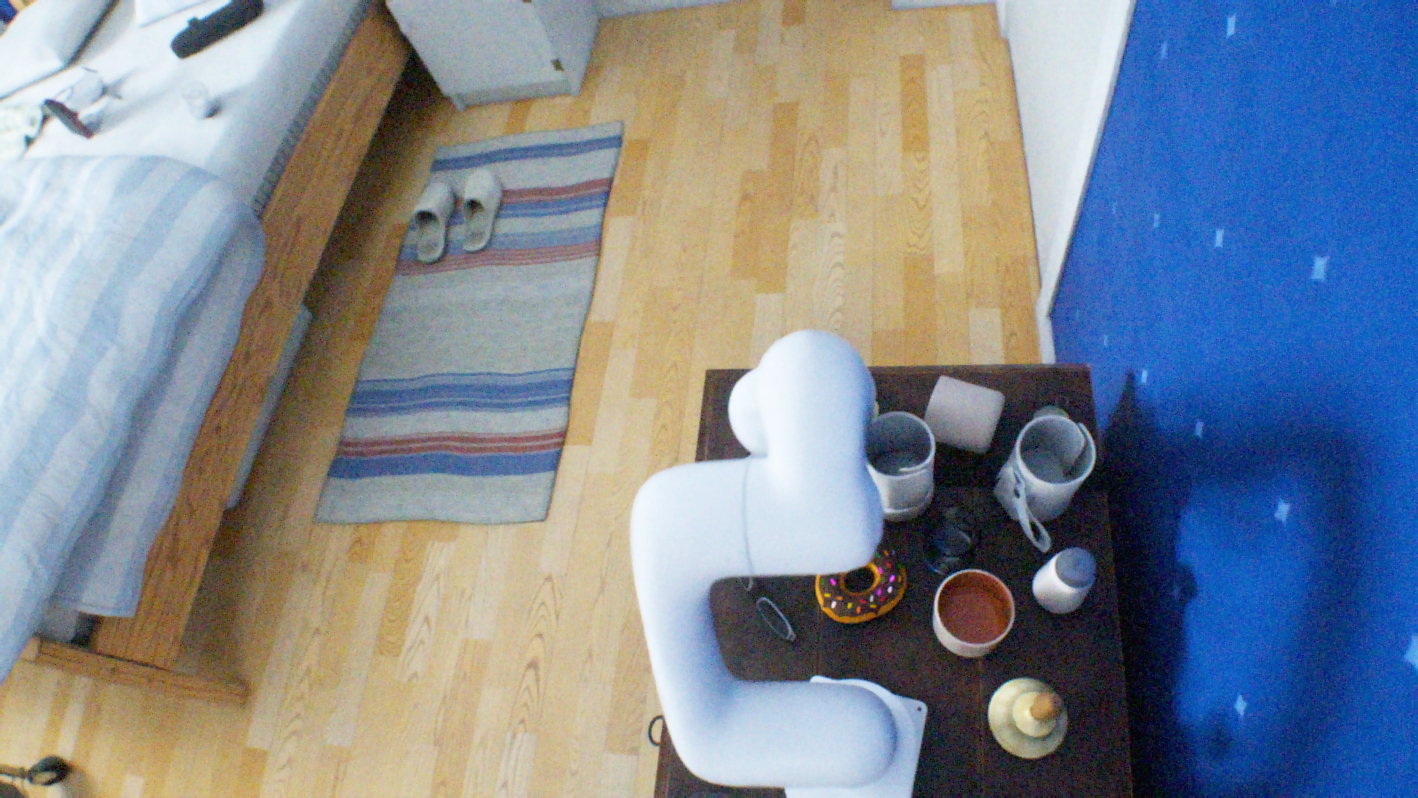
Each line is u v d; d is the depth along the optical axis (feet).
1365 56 1.349
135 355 3.974
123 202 4.258
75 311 3.901
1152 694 2.764
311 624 5.089
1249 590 1.973
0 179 4.750
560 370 5.604
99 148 5.353
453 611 4.934
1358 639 1.431
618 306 5.814
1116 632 2.619
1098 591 2.694
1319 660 1.584
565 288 5.954
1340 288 1.518
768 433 1.629
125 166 4.369
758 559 1.595
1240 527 2.044
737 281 5.703
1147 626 2.859
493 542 5.107
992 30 6.418
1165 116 2.584
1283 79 1.709
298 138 5.558
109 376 3.835
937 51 6.417
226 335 4.638
